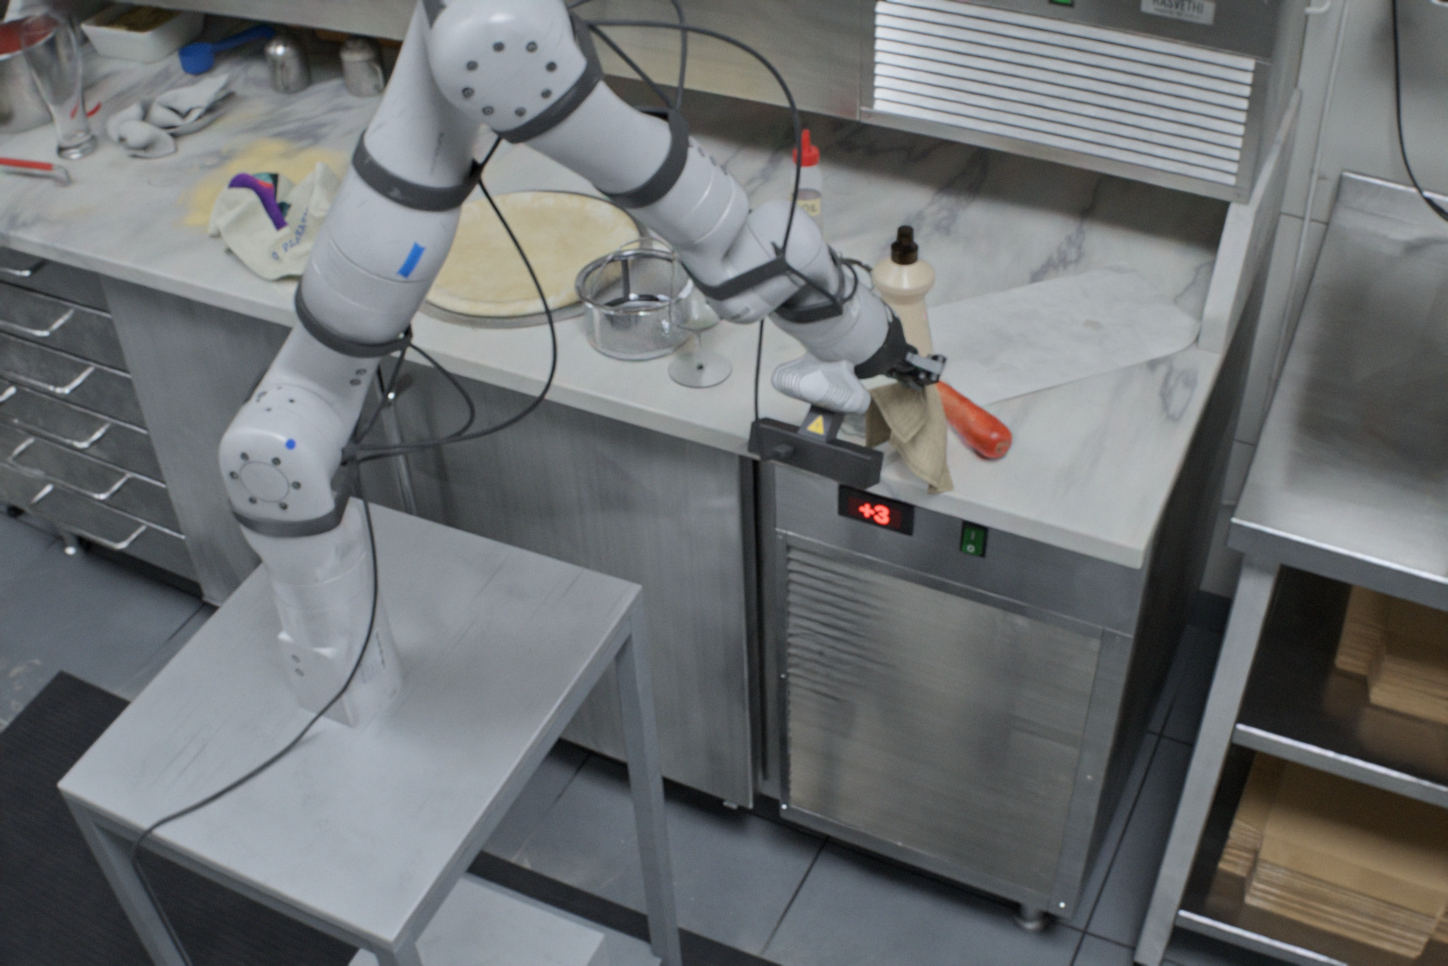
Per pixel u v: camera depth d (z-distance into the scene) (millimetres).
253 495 1190
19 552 2845
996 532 1634
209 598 2491
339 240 1043
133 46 2447
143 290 2050
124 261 1964
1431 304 1795
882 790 2004
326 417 1196
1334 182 2010
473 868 2265
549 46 917
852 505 1701
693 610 1920
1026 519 1524
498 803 1311
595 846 2298
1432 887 1846
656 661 2020
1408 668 1671
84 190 2128
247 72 2410
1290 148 1936
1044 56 1695
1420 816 1934
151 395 2200
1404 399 1650
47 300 2216
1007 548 1641
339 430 1209
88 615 2706
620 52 1000
